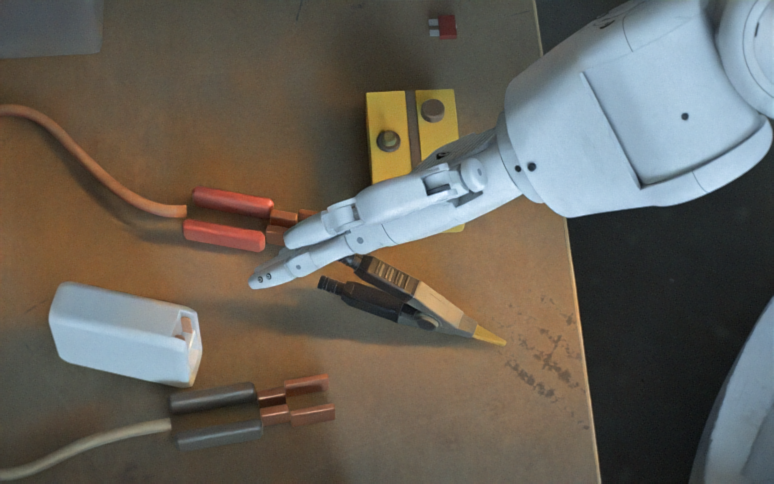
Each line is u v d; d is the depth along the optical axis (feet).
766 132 2.902
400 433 3.629
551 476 3.585
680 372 7.002
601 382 6.975
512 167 3.029
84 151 3.939
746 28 2.770
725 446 5.688
